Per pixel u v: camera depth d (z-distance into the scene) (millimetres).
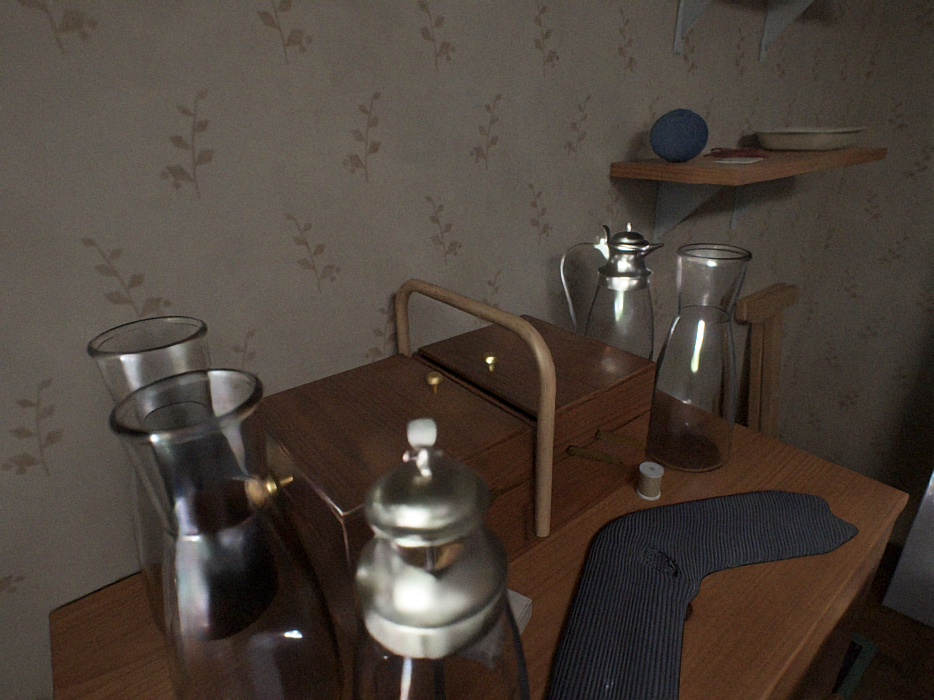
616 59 711
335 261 541
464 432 432
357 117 511
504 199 659
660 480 558
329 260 536
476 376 526
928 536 1273
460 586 211
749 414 1299
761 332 1224
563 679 376
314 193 506
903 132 1239
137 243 427
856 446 1498
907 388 1366
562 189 719
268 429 447
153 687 386
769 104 1008
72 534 460
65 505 450
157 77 404
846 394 1483
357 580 224
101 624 436
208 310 477
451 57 555
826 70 1119
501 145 631
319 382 521
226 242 469
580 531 523
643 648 395
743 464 617
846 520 529
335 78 487
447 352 582
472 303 467
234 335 498
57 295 404
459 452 406
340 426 445
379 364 557
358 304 572
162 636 425
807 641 416
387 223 565
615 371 530
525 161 663
